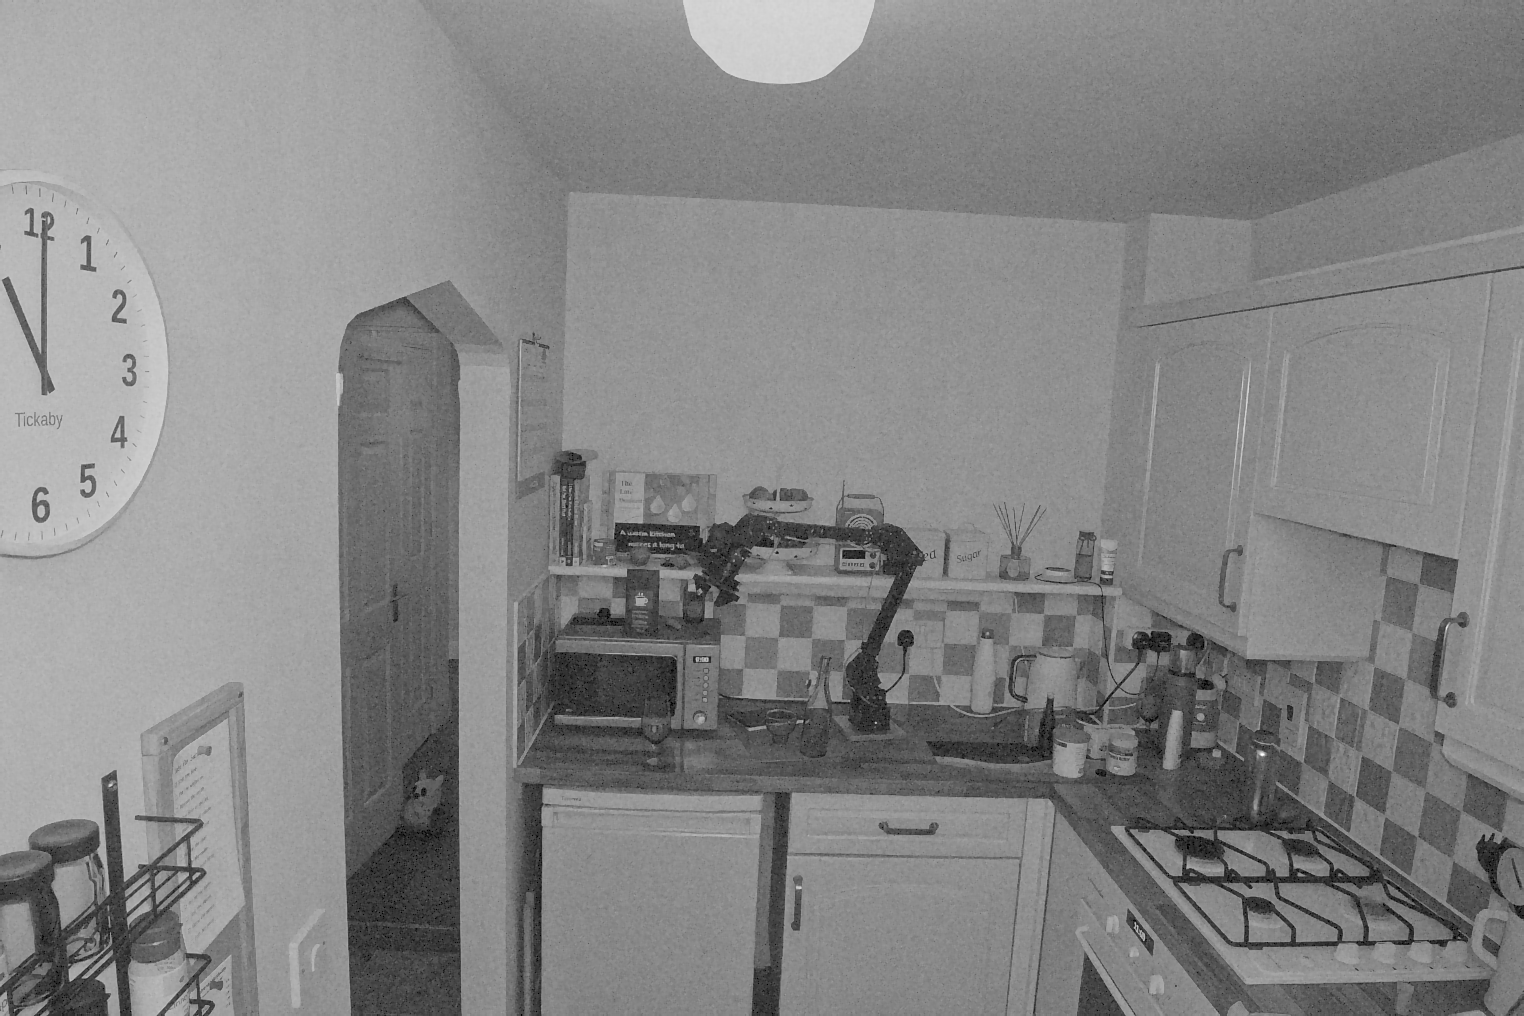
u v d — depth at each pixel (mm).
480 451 2127
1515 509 1319
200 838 861
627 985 2411
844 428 2846
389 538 3662
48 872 593
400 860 3613
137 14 727
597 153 2270
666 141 2136
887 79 1651
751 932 2403
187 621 851
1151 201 2481
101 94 691
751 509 2868
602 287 2772
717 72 1657
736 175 2442
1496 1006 1439
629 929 2392
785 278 2786
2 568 617
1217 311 2190
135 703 774
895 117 1873
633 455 2836
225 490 910
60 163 652
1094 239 2798
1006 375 2841
